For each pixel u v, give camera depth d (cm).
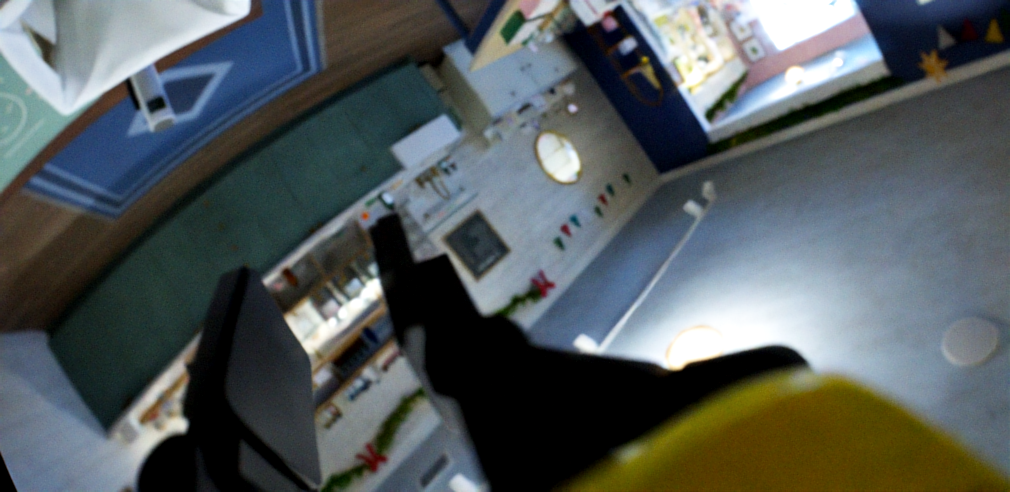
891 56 250.8
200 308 160.8
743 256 238.5
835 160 259.7
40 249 61.6
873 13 239.8
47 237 64.5
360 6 176.6
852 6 473.4
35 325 67.6
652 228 386.9
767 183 305.1
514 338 5.1
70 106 12.9
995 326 87.1
